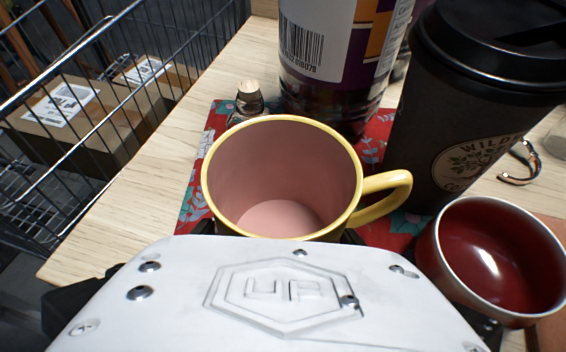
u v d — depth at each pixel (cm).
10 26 67.8
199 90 37.2
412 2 22.1
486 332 11.0
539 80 15.2
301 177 23.8
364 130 33.5
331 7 20.6
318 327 6.9
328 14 21.0
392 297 8.5
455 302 13.0
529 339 21.6
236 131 19.2
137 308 7.2
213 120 34.1
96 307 7.3
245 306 7.5
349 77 24.6
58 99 70.3
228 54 41.7
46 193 130.0
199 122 34.0
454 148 19.9
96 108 68.9
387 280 9.5
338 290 8.5
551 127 34.6
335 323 7.1
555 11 18.0
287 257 10.5
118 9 223.0
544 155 32.1
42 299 10.9
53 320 10.4
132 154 67.0
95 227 26.3
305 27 22.6
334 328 6.8
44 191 130.6
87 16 91.7
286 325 6.7
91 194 130.1
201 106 35.5
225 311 7.2
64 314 10.2
